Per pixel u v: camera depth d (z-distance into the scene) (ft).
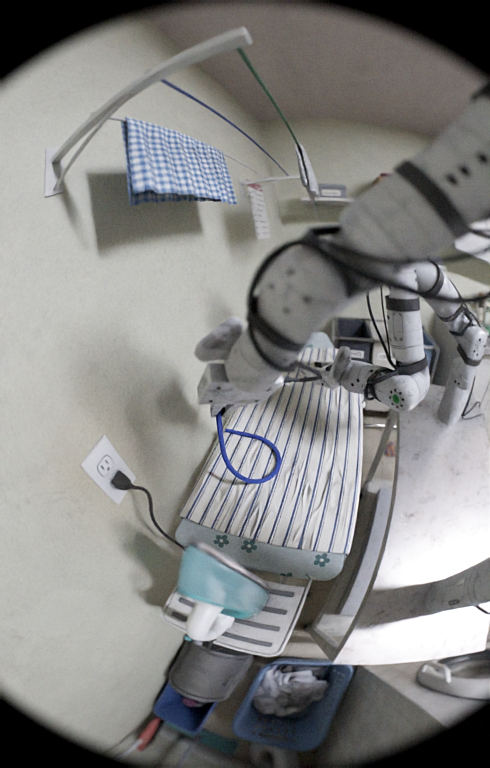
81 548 0.790
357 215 0.390
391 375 1.259
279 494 1.580
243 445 2.006
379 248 0.404
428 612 0.502
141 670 0.587
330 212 3.836
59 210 0.524
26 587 0.300
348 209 0.414
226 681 0.741
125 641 0.705
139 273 1.193
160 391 1.521
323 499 1.479
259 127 2.530
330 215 3.884
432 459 1.573
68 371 0.852
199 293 1.838
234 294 2.464
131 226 1.018
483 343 1.196
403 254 0.385
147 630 1.008
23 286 0.519
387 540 1.173
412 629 0.448
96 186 0.646
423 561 0.899
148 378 1.402
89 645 0.385
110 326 1.070
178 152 0.688
